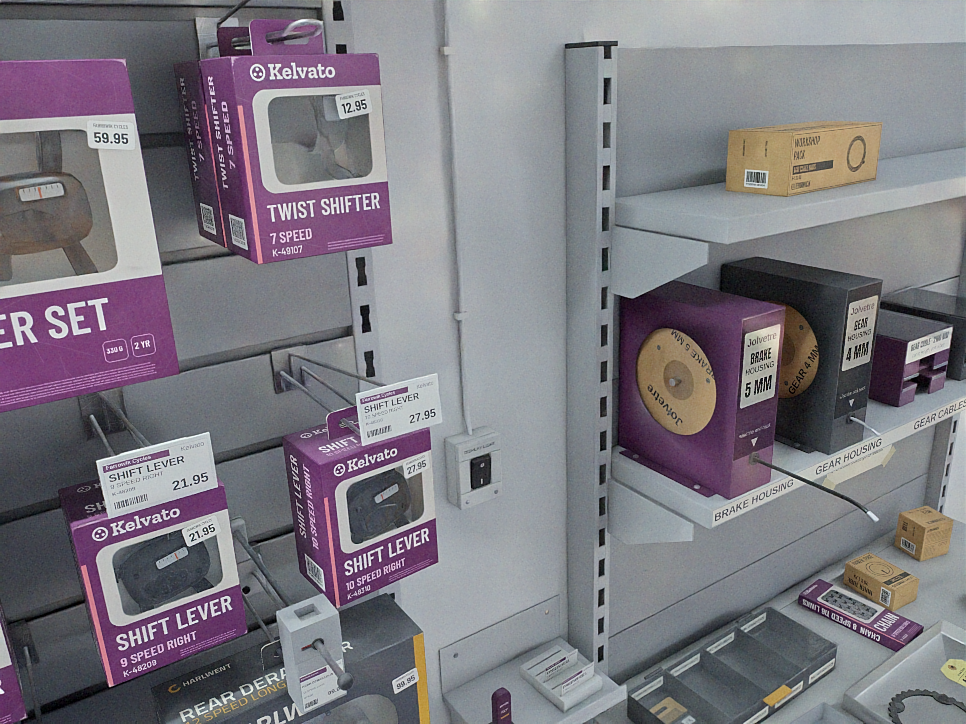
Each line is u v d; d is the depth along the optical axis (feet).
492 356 3.367
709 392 3.250
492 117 3.073
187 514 1.952
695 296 3.317
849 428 3.622
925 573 5.085
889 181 3.543
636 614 4.192
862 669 4.299
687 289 3.428
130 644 1.955
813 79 3.896
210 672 2.298
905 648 4.308
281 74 1.742
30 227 1.568
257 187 1.775
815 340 3.549
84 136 1.672
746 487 3.288
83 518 1.847
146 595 1.974
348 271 2.652
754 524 4.596
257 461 2.641
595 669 3.810
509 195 3.208
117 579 1.946
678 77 3.406
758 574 4.755
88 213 1.634
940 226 4.904
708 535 4.372
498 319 3.335
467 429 3.341
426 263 3.074
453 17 2.878
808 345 3.584
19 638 2.354
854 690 4.070
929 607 4.767
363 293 2.701
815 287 3.457
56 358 1.635
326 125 1.849
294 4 2.339
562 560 3.929
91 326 1.657
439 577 3.514
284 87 1.753
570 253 3.408
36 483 2.279
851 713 3.999
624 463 3.586
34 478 2.272
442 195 3.038
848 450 3.654
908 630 4.473
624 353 3.585
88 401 2.294
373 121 1.887
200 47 2.222
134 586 1.956
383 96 2.806
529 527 3.745
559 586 3.965
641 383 3.579
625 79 3.249
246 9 2.307
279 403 2.633
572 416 3.645
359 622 2.487
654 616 4.284
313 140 1.872
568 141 3.266
